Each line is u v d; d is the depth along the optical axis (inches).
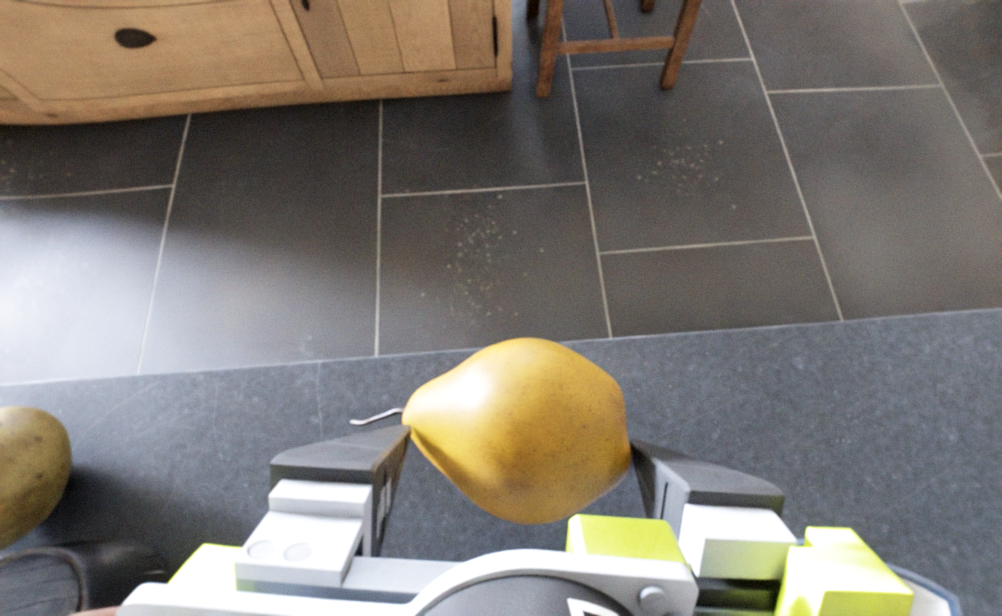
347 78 61.77
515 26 72.32
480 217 60.83
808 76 68.92
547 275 57.96
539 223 60.51
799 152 64.18
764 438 15.84
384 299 56.89
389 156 64.09
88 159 64.22
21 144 65.05
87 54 55.61
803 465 15.53
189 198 61.88
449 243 59.53
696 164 63.52
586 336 55.22
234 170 63.36
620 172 63.14
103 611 9.10
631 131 65.45
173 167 63.61
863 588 4.45
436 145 64.72
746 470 15.49
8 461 13.39
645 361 16.75
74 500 15.16
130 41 53.54
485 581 4.10
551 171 63.24
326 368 16.69
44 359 54.35
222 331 55.53
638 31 71.92
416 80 62.82
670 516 5.97
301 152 64.33
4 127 65.98
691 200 61.59
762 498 5.58
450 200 61.71
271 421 16.06
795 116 66.32
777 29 72.23
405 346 54.85
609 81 68.52
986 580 14.36
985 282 57.52
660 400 16.28
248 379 16.56
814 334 17.09
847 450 15.69
